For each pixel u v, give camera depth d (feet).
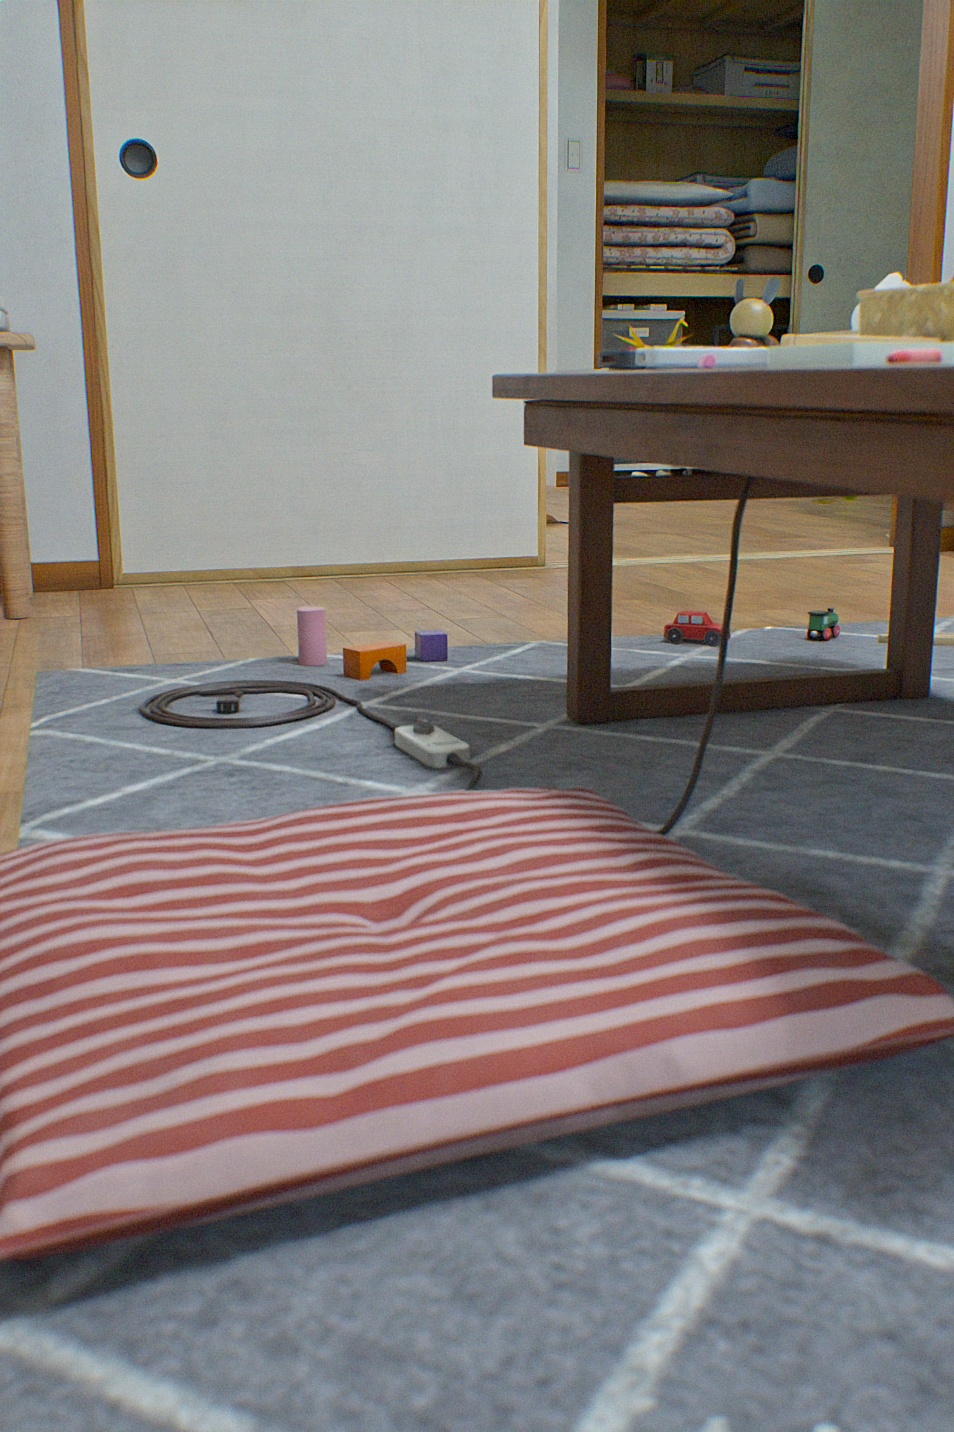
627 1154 2.464
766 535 12.404
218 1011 2.534
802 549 11.364
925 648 5.891
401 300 9.624
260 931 2.909
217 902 3.086
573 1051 2.449
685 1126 2.555
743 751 5.129
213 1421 1.837
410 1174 2.406
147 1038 2.453
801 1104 2.631
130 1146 2.162
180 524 9.548
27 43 8.553
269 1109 2.249
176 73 8.903
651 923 2.864
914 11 18.221
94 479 9.229
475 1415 1.845
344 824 3.564
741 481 5.515
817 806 4.463
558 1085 2.405
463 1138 2.323
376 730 5.472
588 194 17.498
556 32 17.008
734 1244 2.205
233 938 2.878
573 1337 1.994
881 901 3.652
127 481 9.386
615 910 2.944
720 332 22.040
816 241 18.563
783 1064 2.557
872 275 18.901
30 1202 2.073
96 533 9.323
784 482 5.569
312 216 9.333
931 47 10.409
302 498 9.741
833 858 3.980
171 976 2.716
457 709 5.815
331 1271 2.144
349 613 8.357
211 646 7.336
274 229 9.284
